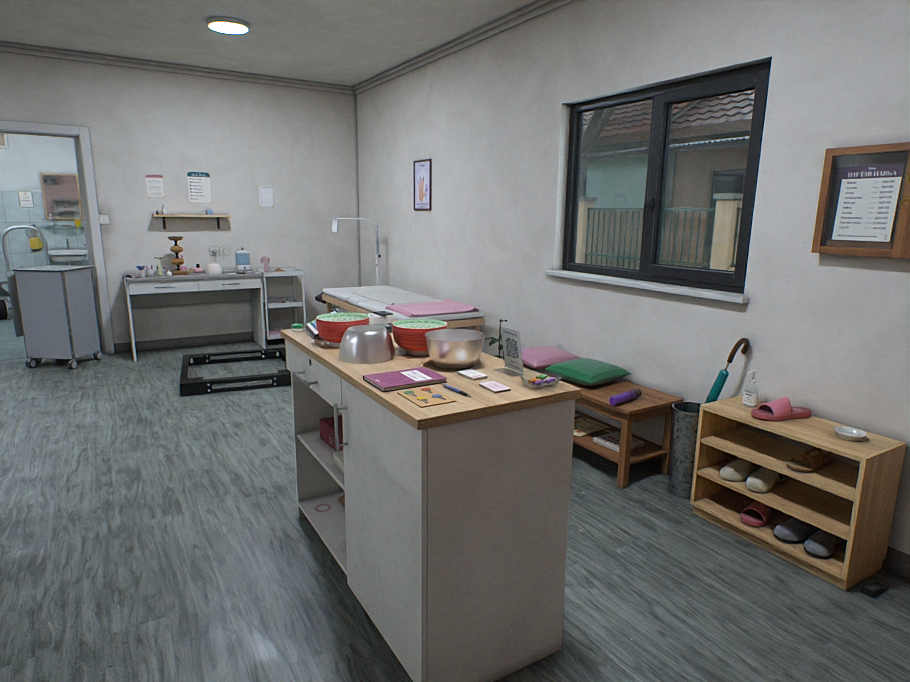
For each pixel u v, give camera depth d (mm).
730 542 2601
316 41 4792
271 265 6455
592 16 3486
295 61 5445
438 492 1566
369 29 4456
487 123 4496
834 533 2276
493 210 4542
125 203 5641
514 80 4167
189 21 4331
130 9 4092
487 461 1634
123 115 5502
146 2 3948
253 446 3585
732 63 2773
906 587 2305
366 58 5302
